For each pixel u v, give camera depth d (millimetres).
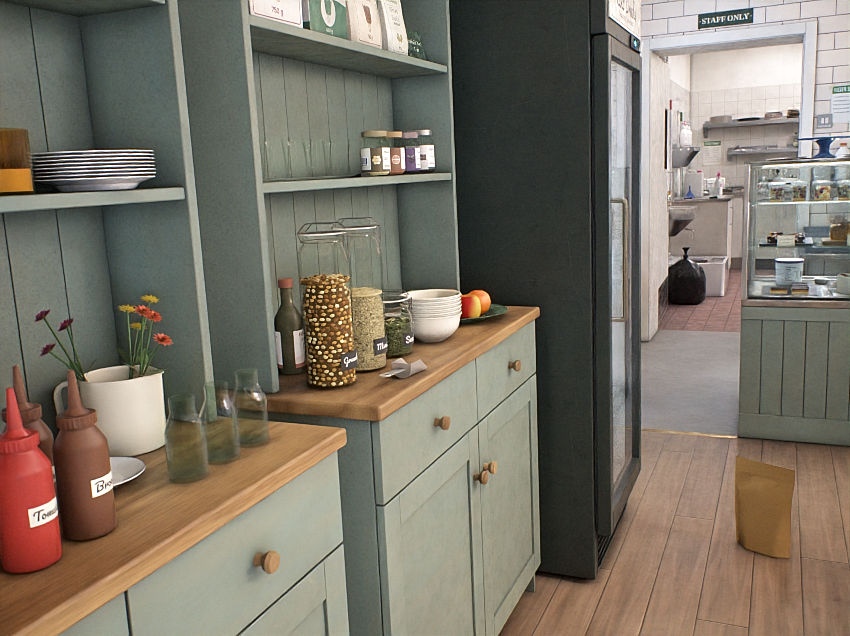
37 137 1278
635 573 2639
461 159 2490
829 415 3698
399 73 2294
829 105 5280
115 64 1336
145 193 1245
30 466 873
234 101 1484
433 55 2346
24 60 1253
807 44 5254
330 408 1492
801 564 2654
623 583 2580
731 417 4170
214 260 1566
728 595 2485
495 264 2508
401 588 1585
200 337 1369
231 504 1062
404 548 1610
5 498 867
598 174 2340
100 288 1403
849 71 5203
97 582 861
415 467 1630
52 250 1309
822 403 3700
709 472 3456
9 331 1241
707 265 7766
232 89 1481
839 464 3484
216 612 1058
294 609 1231
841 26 5177
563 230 2405
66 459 938
